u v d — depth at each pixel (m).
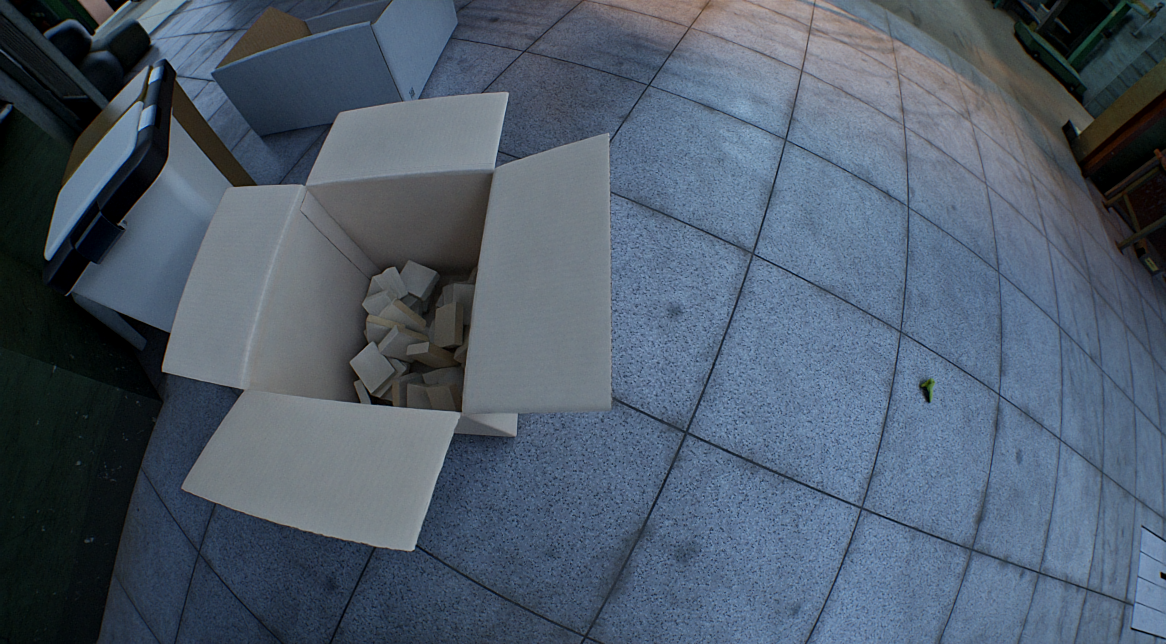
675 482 0.648
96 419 0.461
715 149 0.906
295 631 0.519
